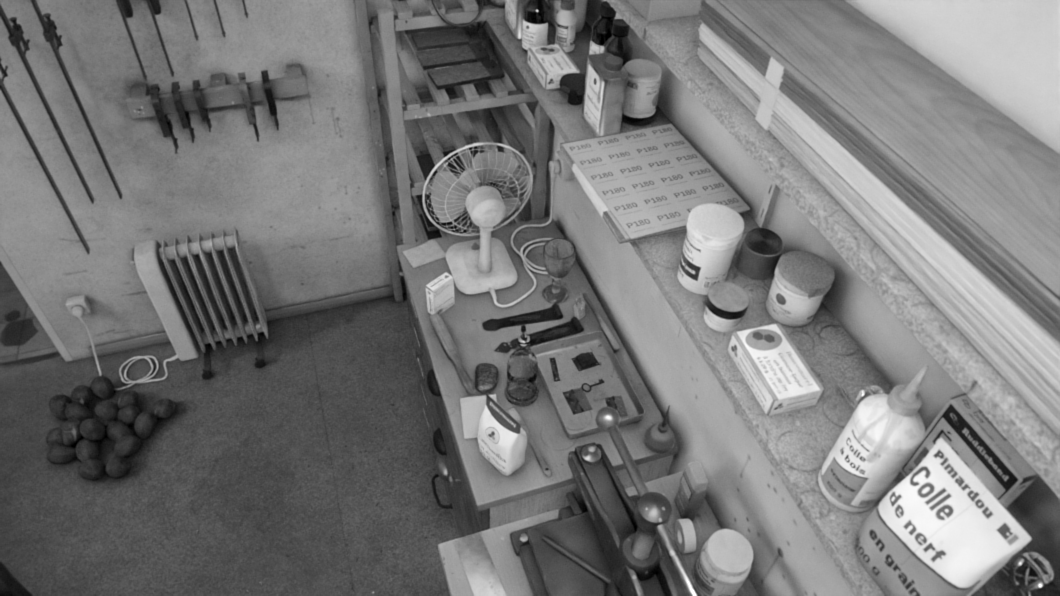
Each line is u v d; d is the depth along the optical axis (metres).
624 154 1.338
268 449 2.657
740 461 1.496
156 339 2.956
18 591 1.390
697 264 1.073
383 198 2.788
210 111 2.389
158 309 2.595
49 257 2.556
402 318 3.136
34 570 2.305
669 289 1.118
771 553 1.450
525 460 1.687
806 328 1.072
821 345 1.050
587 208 2.051
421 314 1.994
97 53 2.149
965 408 0.793
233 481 2.560
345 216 2.861
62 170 2.357
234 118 2.433
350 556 2.388
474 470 1.663
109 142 2.346
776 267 1.052
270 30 2.273
